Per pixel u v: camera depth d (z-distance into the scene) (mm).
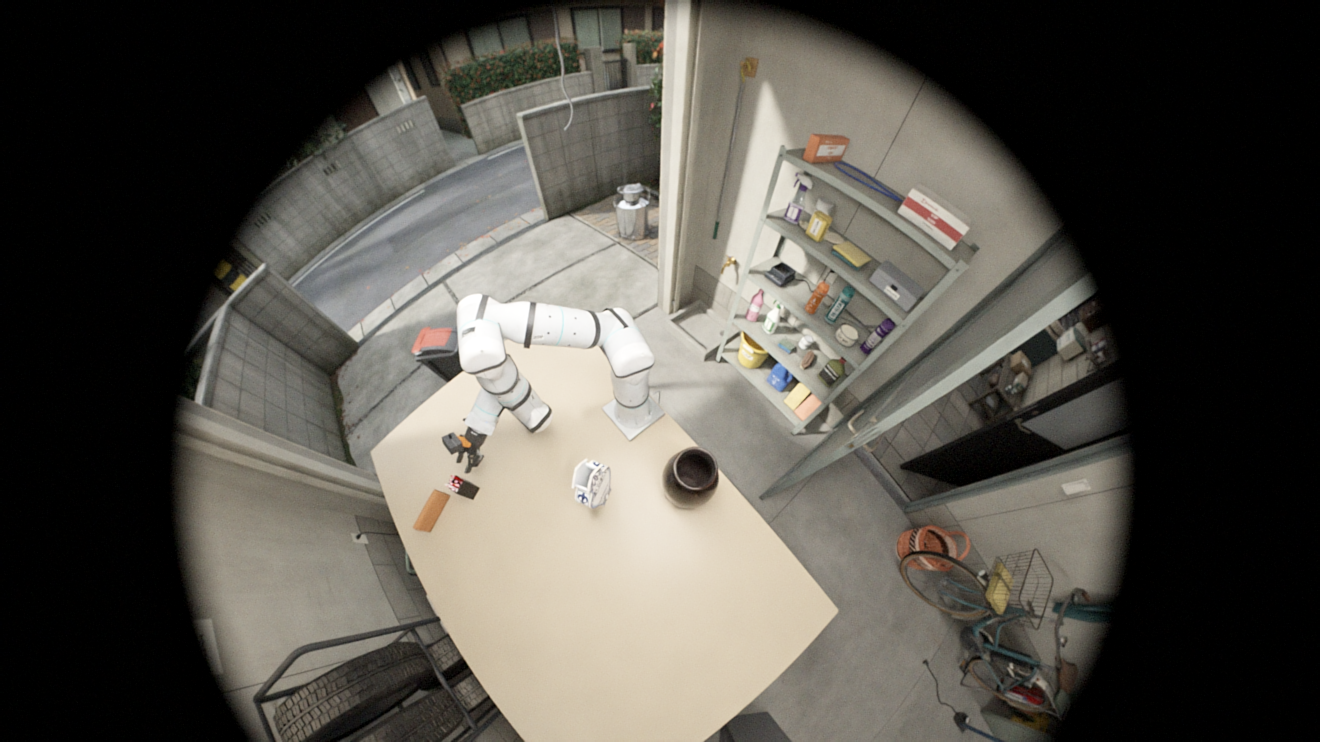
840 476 1946
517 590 960
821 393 1579
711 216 1558
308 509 1082
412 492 1055
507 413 1156
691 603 958
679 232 1610
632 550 1009
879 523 1846
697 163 1207
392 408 2094
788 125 819
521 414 825
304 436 1548
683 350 2227
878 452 2007
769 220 1049
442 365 1865
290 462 881
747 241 1518
